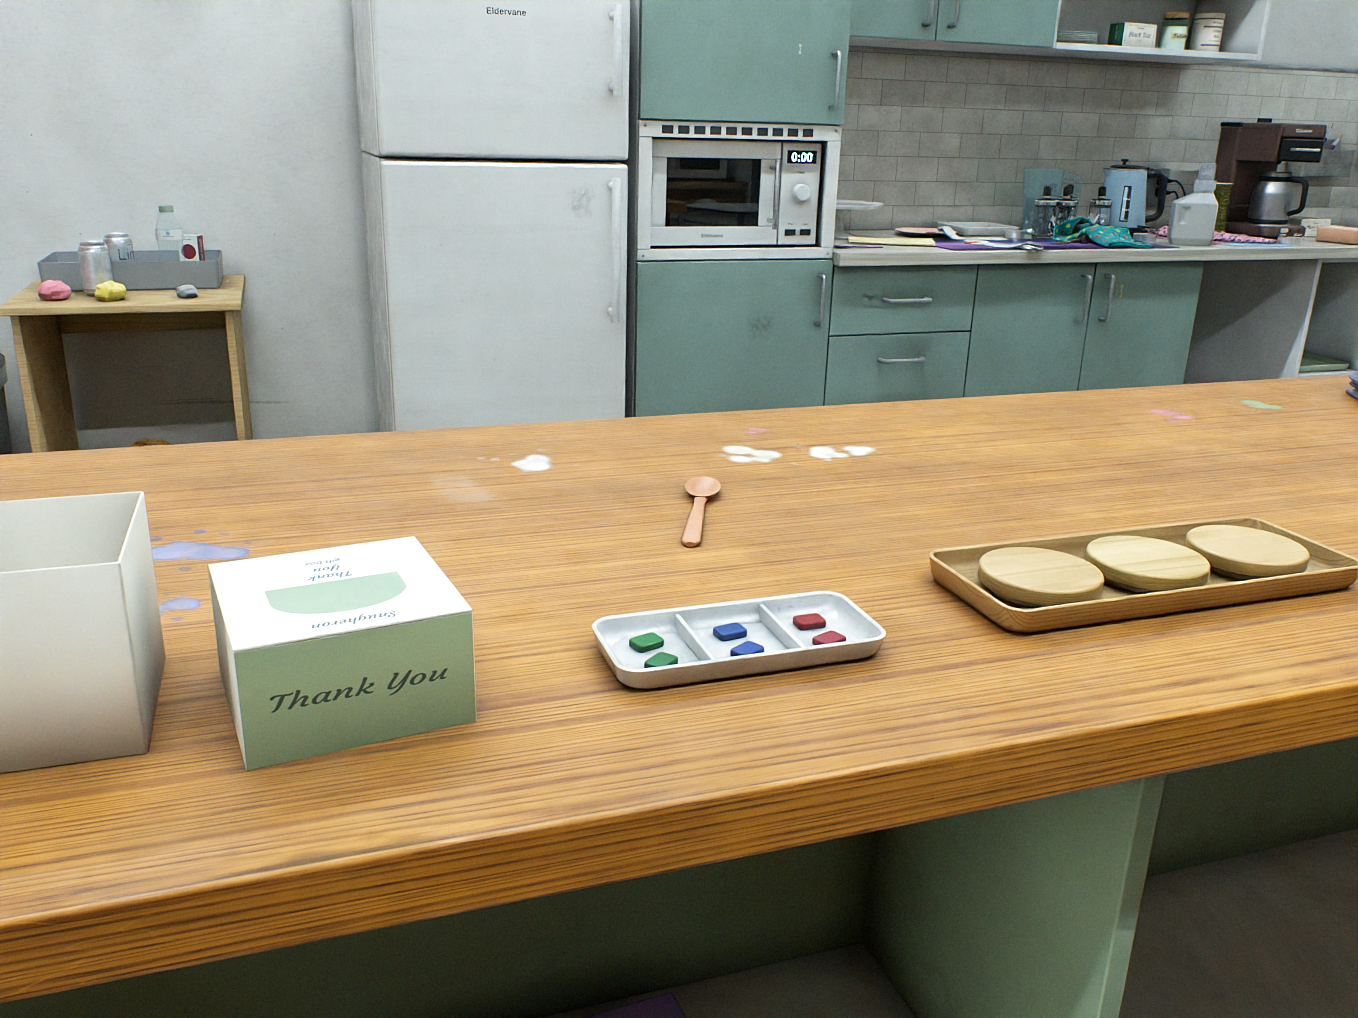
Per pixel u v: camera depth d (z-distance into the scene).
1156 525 0.855
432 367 2.668
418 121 2.485
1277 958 1.039
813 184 2.917
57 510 0.603
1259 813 1.176
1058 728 0.598
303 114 2.972
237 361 2.643
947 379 3.201
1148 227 3.540
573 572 0.786
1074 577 0.745
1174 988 0.999
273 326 3.116
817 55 2.775
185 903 0.458
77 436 3.041
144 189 2.906
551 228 2.656
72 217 2.873
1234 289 3.857
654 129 2.708
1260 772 1.156
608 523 0.884
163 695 0.606
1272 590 0.764
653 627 0.688
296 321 3.132
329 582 0.595
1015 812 0.796
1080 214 3.854
